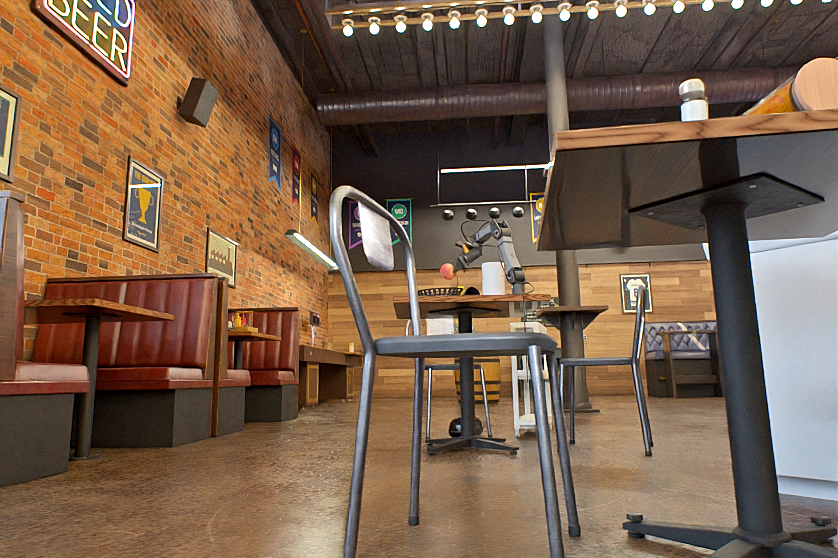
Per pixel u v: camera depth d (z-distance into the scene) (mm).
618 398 9013
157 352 3690
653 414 5296
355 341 11561
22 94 3787
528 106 8797
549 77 6512
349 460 2625
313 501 1753
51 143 4038
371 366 1167
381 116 9023
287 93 9494
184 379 3422
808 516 1471
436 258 11722
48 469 2315
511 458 2602
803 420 1661
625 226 1381
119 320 3265
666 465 2329
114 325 3766
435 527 1424
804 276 1693
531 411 6055
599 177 1036
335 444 3282
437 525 1443
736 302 1150
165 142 5576
